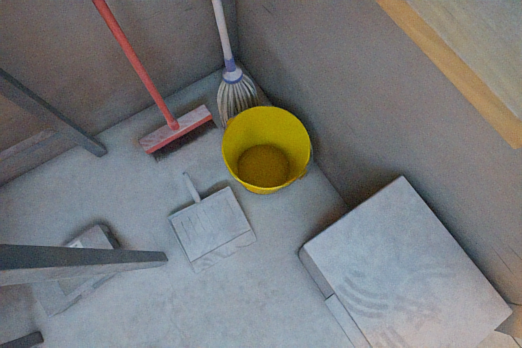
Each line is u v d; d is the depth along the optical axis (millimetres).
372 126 673
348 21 556
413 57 474
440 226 607
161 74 1039
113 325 938
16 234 1004
